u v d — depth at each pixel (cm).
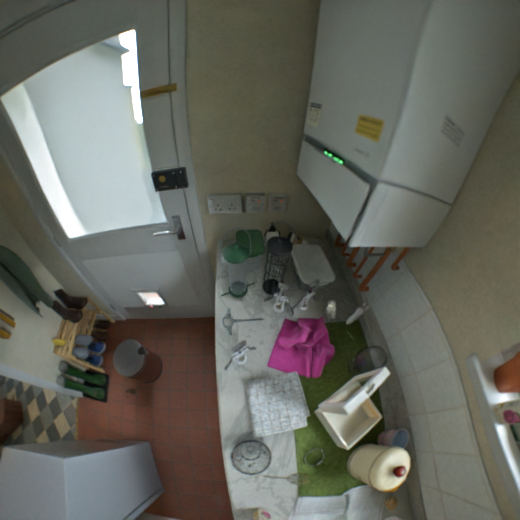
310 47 28.4
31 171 33.4
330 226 93.1
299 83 40.3
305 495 26.0
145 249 89.4
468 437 13.0
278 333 62.2
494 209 15.6
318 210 85.3
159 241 87.1
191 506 52.9
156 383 116.9
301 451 36.7
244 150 59.5
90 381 97.1
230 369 53.3
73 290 104.9
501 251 15.4
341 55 18.1
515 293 12.1
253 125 52.3
